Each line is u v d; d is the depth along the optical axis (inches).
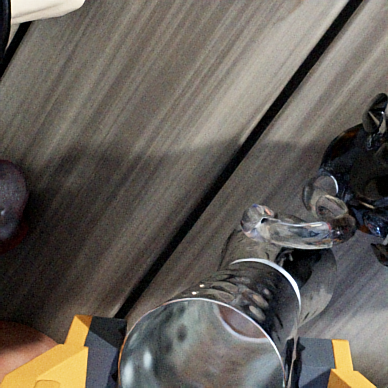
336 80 12.73
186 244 14.42
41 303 15.94
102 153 14.58
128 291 15.17
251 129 13.52
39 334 15.92
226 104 13.50
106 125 14.41
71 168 14.89
